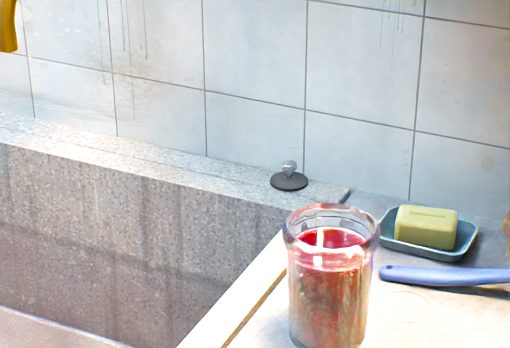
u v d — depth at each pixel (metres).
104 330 1.500
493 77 1.159
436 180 1.253
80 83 1.439
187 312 1.410
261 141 1.344
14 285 1.548
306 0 1.220
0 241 1.520
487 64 1.155
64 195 1.421
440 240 1.158
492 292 1.097
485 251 1.172
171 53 1.345
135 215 1.377
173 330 1.437
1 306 1.578
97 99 1.438
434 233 1.155
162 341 1.456
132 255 1.411
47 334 1.518
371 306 1.074
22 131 1.465
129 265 1.422
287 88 1.289
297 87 1.281
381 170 1.281
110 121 1.446
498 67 1.151
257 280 1.118
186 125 1.388
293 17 1.239
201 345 1.013
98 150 1.408
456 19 1.147
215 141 1.378
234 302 1.080
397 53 1.199
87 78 1.429
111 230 1.409
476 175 1.225
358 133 1.272
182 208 1.335
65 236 1.454
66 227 1.446
